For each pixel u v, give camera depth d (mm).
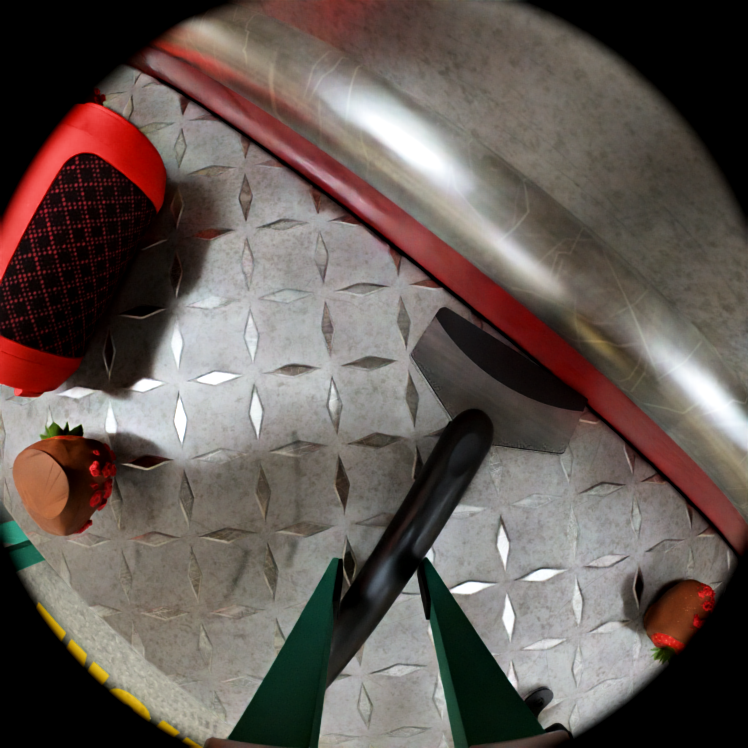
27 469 135
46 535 178
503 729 83
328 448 189
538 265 70
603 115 78
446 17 81
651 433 171
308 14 106
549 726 164
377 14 92
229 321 194
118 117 137
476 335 193
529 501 191
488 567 186
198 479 185
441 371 185
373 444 190
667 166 76
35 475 135
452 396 182
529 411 184
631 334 69
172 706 667
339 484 188
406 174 72
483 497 190
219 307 194
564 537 189
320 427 190
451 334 191
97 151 130
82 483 143
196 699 173
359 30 102
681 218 84
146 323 192
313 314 196
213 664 175
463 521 188
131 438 186
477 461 168
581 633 184
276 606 180
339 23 103
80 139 124
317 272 198
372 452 190
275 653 178
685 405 69
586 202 104
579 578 188
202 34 73
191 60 80
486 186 68
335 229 201
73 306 145
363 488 188
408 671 179
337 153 79
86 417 185
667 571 190
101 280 154
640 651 184
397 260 201
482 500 190
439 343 189
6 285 119
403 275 200
